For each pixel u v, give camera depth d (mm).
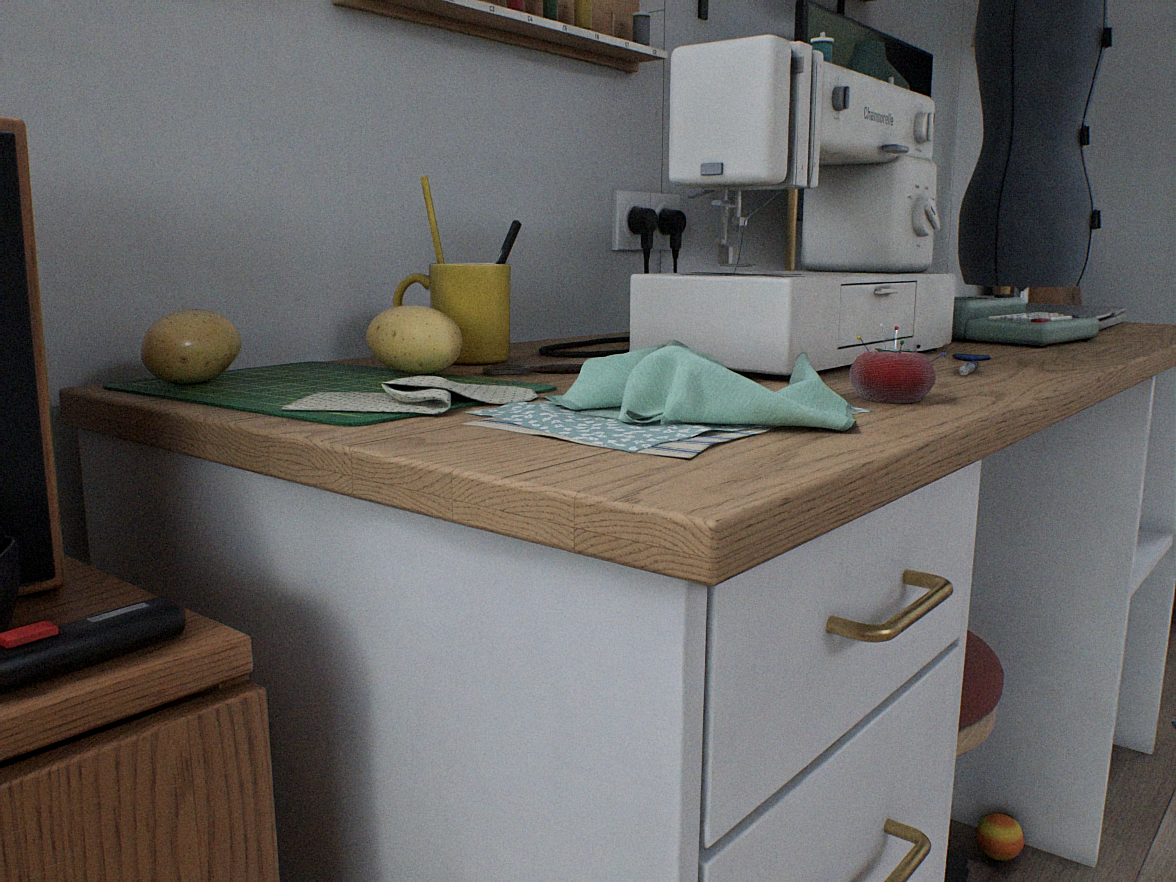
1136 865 1420
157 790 479
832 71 922
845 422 621
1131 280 2902
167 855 487
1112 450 1324
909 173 1072
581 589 484
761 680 509
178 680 497
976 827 1518
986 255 1897
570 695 499
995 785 1489
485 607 529
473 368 940
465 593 537
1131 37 2808
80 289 836
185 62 882
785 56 843
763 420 625
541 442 586
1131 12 2798
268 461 619
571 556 485
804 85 874
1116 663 1358
